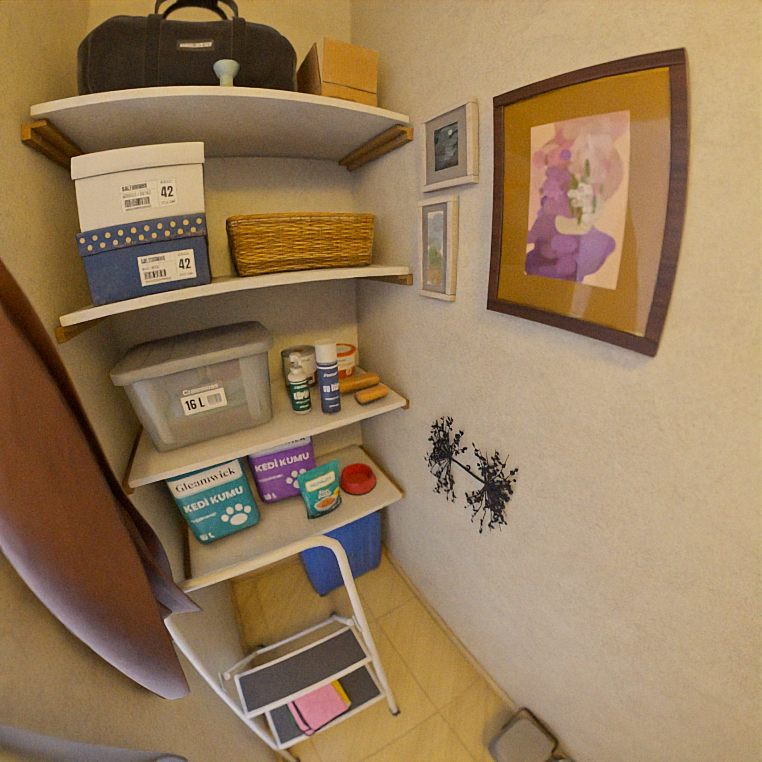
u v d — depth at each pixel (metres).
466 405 0.656
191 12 0.384
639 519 0.341
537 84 0.285
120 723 0.176
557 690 0.504
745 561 0.195
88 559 0.196
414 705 0.744
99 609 0.193
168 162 0.351
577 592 0.453
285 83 0.443
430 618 1.069
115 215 0.340
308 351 0.869
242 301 0.818
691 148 0.182
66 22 0.193
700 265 0.222
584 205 0.313
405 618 1.075
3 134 0.162
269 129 0.510
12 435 0.146
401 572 1.240
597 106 0.240
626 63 0.181
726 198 0.172
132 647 0.218
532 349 0.473
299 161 0.737
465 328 0.603
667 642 0.281
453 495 0.747
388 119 0.506
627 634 0.351
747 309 0.186
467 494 0.703
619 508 0.371
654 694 0.281
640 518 0.339
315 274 0.563
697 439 0.260
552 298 0.401
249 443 0.636
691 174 0.195
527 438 0.522
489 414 0.598
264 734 0.485
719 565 0.227
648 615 0.319
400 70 0.515
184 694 0.284
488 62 0.345
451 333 0.644
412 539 1.070
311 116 0.474
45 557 0.156
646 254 0.265
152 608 0.257
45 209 0.307
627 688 0.334
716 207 0.185
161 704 0.274
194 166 0.380
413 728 0.669
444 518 0.838
